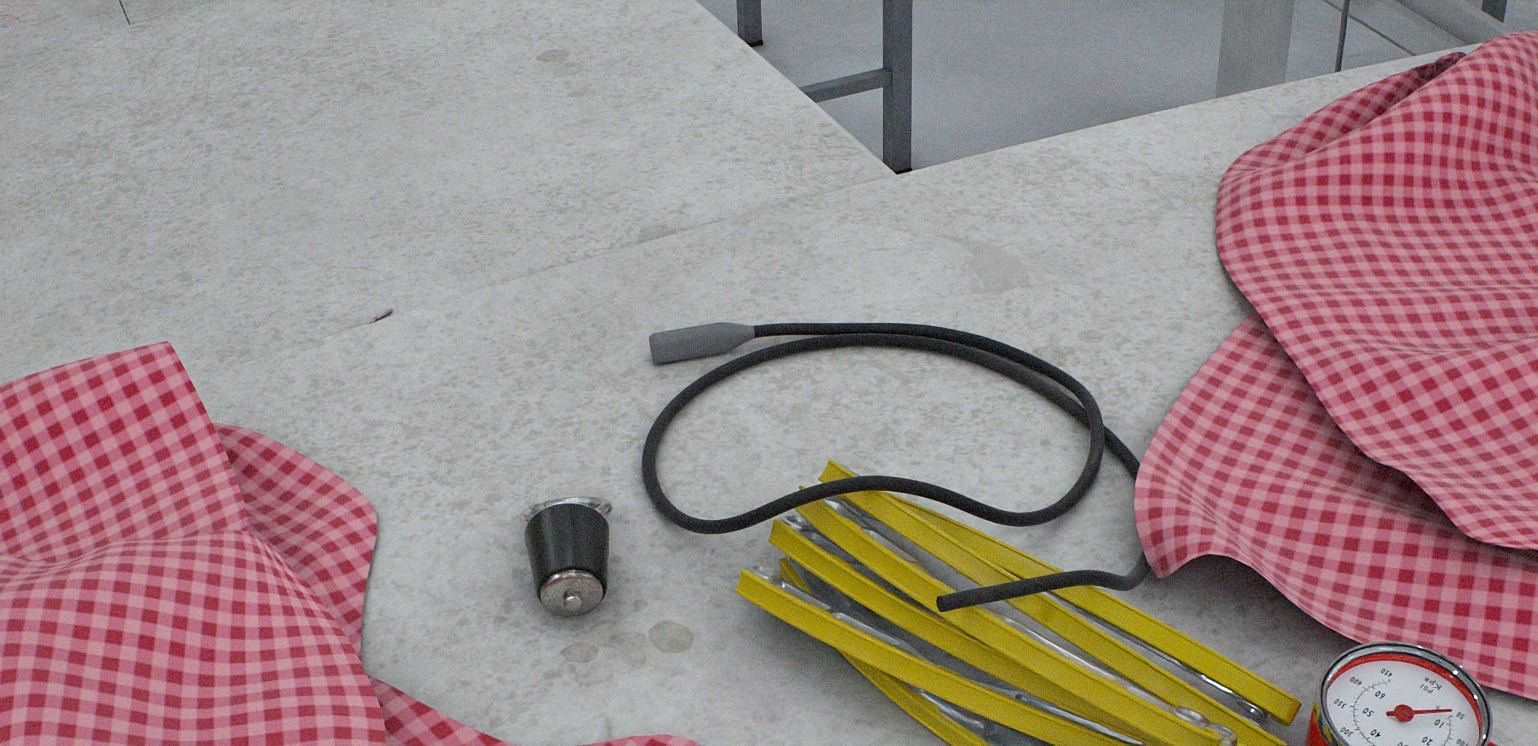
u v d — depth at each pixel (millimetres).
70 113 1123
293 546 722
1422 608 690
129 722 588
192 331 924
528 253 966
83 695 588
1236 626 693
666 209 996
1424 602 691
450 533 738
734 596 708
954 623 633
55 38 1217
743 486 756
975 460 766
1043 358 819
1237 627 692
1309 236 876
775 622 697
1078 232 897
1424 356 772
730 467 765
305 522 736
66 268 978
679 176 1022
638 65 1129
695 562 723
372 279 953
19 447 717
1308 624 693
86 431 720
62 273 974
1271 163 941
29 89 1156
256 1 1236
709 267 877
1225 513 731
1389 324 814
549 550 688
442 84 1119
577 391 806
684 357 818
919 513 700
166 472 713
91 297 953
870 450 772
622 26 1173
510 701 669
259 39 1187
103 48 1196
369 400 805
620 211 996
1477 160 907
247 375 823
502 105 1094
